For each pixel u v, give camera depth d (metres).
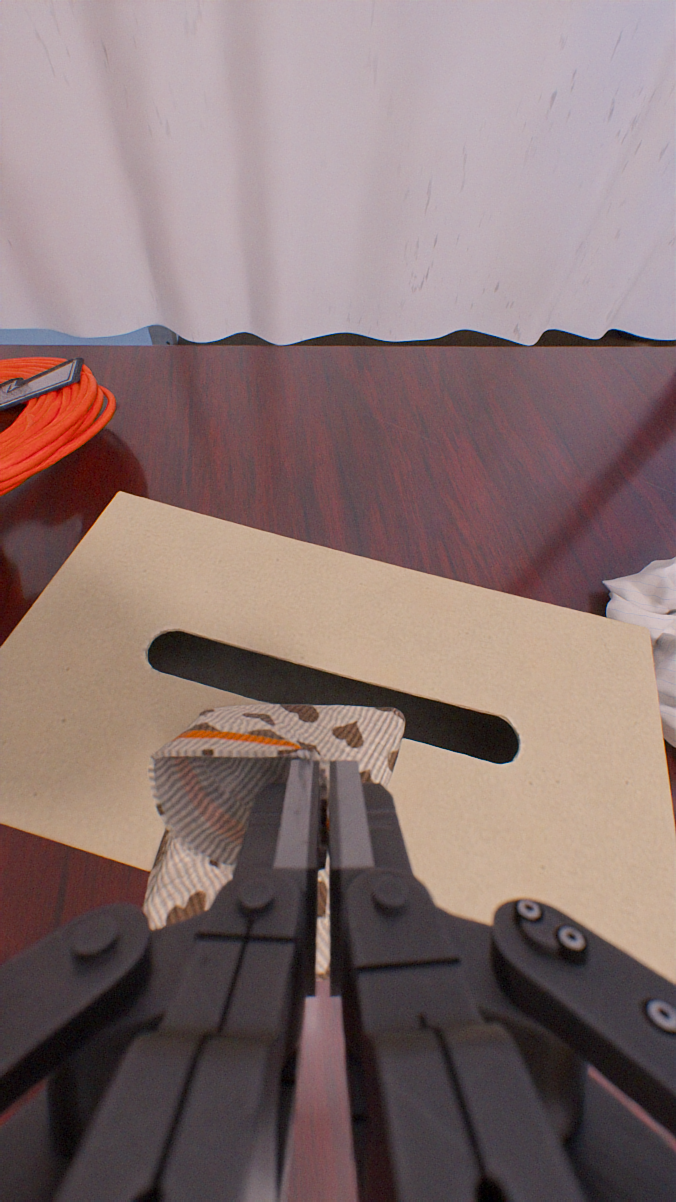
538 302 0.464
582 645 0.188
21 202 0.344
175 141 0.325
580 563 0.341
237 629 0.182
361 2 0.293
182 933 0.059
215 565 0.197
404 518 0.349
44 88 0.302
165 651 0.272
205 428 0.382
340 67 0.314
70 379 0.315
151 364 0.422
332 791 0.086
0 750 0.151
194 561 0.198
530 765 0.161
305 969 0.066
